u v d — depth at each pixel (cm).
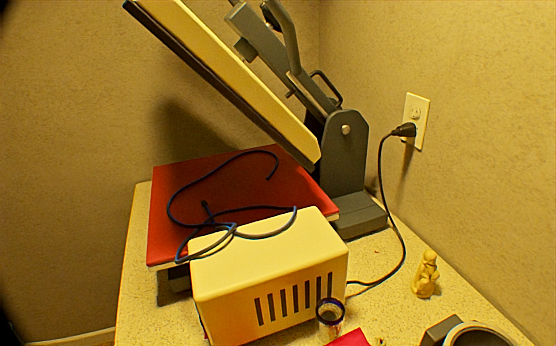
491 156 47.8
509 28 39.8
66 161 84.1
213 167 77.5
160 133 92.2
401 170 71.9
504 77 42.6
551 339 40.3
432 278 52.0
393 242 68.0
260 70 95.8
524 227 44.0
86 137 83.7
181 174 74.7
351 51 81.8
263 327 45.0
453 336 34.6
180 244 51.9
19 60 67.7
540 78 37.3
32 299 97.6
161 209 61.4
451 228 59.8
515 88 41.3
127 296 55.7
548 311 41.0
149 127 90.1
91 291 106.7
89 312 110.4
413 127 62.6
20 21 63.7
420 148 63.5
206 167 77.6
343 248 44.8
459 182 55.6
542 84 37.3
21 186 81.1
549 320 40.8
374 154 81.6
